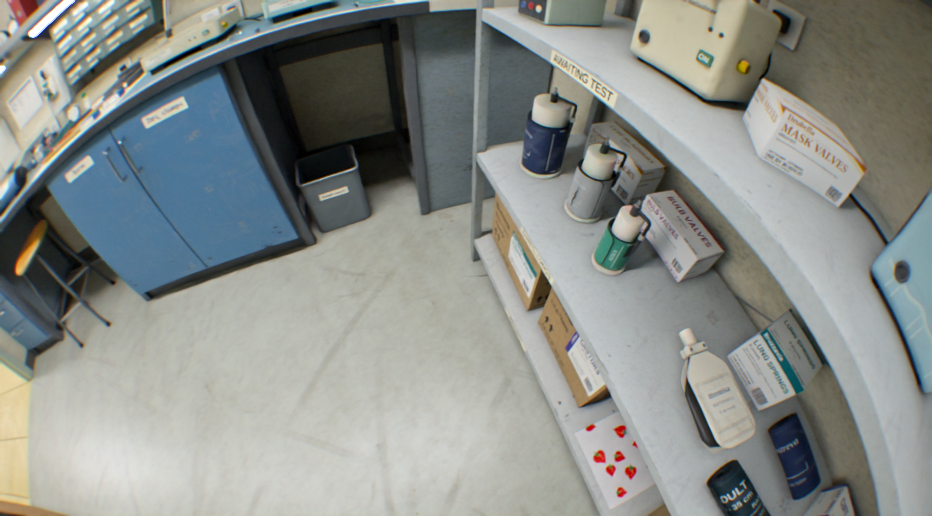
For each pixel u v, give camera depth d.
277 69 1.136
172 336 1.059
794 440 0.417
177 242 0.980
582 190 0.698
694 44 0.317
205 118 0.718
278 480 0.827
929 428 0.095
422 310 1.204
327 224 1.366
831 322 0.175
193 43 0.589
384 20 1.157
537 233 0.740
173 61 0.635
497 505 0.844
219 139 0.793
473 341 1.144
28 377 0.652
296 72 1.239
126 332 1.034
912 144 0.180
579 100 1.030
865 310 0.178
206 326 1.103
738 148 0.294
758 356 0.498
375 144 1.734
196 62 0.572
